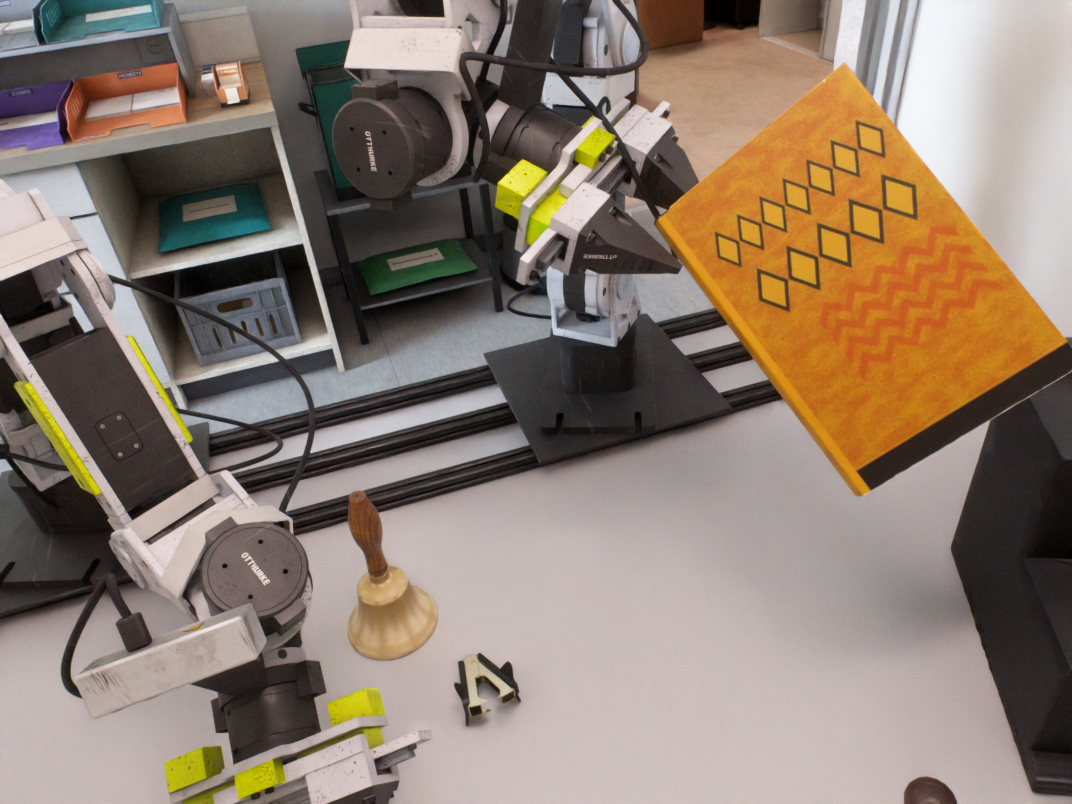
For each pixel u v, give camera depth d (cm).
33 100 206.8
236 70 198.4
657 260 51.6
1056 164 77.2
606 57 69.5
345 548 80.3
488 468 85.2
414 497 84.3
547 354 100.4
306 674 53.1
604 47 68.7
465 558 78.0
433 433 91.1
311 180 268.7
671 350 98.9
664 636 69.0
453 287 256.4
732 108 410.9
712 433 89.8
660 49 513.1
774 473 83.9
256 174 258.6
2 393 64.2
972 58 83.3
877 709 62.1
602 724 63.0
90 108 203.5
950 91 87.2
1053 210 78.8
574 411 89.1
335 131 49.9
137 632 42.1
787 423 90.2
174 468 56.2
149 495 55.2
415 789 60.0
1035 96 77.5
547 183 51.3
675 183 54.7
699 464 85.9
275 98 251.0
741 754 60.1
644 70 478.4
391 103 47.9
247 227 220.1
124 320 212.9
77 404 51.9
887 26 88.6
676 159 55.5
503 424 93.6
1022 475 58.5
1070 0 71.8
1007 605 60.8
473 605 73.3
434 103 50.7
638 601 72.2
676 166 55.3
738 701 63.6
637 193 57.0
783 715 62.3
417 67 48.5
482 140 50.8
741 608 70.7
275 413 231.3
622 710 63.8
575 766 60.4
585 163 52.4
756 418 91.3
